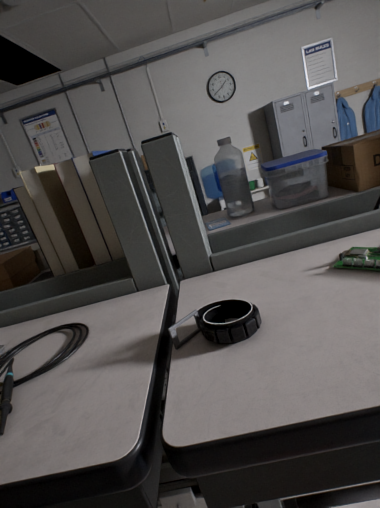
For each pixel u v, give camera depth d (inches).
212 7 117.41
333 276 14.91
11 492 9.17
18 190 24.81
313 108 122.88
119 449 9.17
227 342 12.09
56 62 123.50
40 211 25.18
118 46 126.91
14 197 145.58
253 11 128.09
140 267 19.78
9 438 10.92
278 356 10.90
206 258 19.54
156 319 15.97
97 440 9.72
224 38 131.26
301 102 122.24
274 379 9.97
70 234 26.75
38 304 20.72
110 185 18.15
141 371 12.32
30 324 20.23
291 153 128.41
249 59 133.64
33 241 161.13
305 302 13.54
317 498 48.91
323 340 11.00
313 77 135.43
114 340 15.20
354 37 130.64
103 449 9.33
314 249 18.45
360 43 131.31
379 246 15.79
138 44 131.14
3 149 146.63
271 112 127.68
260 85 136.80
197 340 13.20
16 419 11.77
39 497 9.23
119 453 9.04
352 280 14.10
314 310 12.81
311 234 18.96
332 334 11.15
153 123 142.25
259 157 146.45
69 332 17.47
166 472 30.49
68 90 136.95
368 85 135.72
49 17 90.54
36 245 35.37
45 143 145.40
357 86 135.89
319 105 122.52
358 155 26.04
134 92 138.23
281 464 9.34
